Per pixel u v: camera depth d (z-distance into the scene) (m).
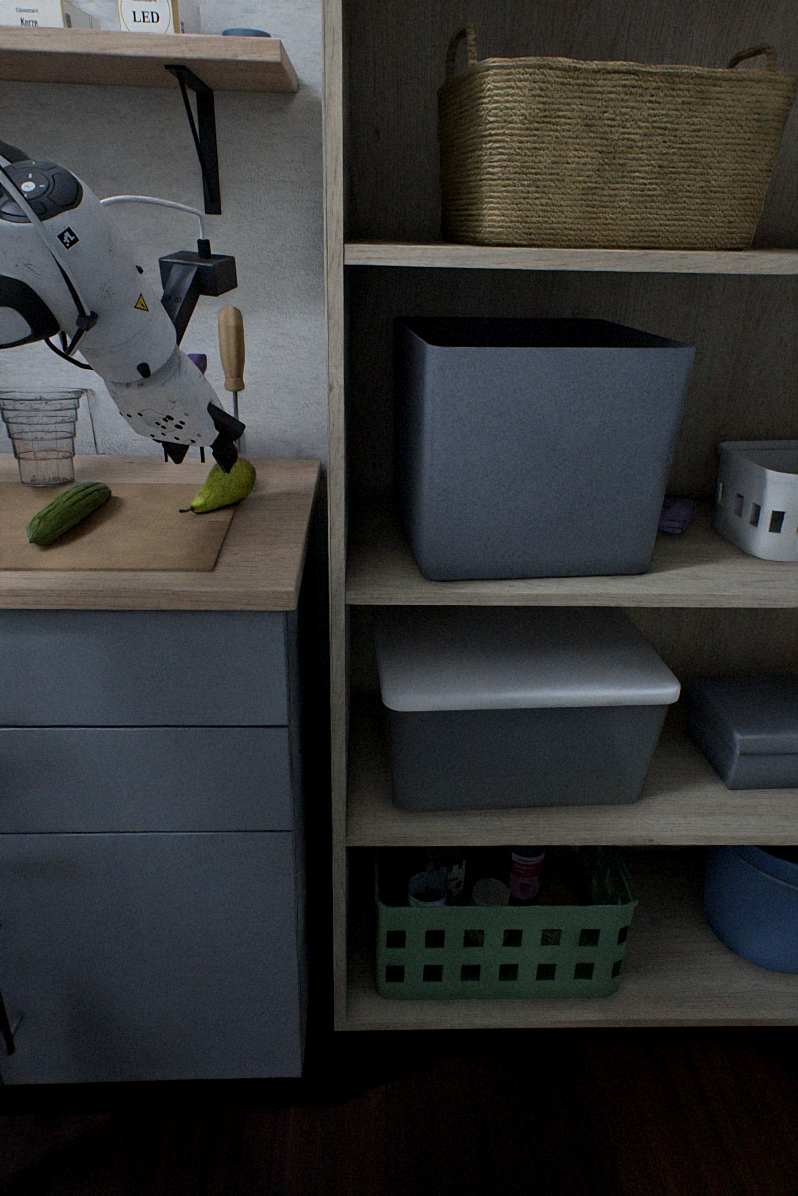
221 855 0.948
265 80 0.951
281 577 0.817
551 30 1.000
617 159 0.795
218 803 0.916
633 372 0.865
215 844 0.941
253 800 0.916
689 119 0.788
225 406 1.211
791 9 1.001
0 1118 1.167
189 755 0.886
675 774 1.216
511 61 0.743
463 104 0.828
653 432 0.899
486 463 0.887
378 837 1.077
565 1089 1.224
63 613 0.806
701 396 1.201
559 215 0.811
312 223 1.109
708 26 1.005
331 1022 1.314
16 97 1.036
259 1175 1.104
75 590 0.783
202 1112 1.179
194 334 1.166
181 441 0.859
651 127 0.786
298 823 1.007
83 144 1.060
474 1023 1.239
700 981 1.313
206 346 1.173
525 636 1.174
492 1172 1.115
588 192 0.805
